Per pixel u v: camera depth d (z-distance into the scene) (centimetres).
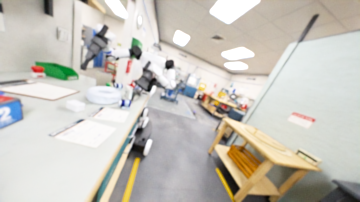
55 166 21.4
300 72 139.0
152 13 266.8
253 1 157.9
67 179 20.2
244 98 500.1
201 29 297.2
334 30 155.8
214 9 203.1
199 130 243.3
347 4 120.3
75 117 36.3
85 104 45.8
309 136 115.3
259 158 156.2
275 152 98.7
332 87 109.8
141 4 179.7
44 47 59.9
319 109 114.0
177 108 343.0
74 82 63.3
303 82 133.2
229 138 222.7
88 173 22.3
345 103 99.6
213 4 193.3
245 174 123.2
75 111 38.9
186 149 160.7
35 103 35.7
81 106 40.2
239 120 221.3
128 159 110.4
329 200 74.4
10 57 48.0
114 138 33.8
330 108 107.2
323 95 114.2
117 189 82.8
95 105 47.9
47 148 24.0
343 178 90.0
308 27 147.2
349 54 105.5
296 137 124.9
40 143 24.5
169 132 188.7
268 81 174.1
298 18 158.5
